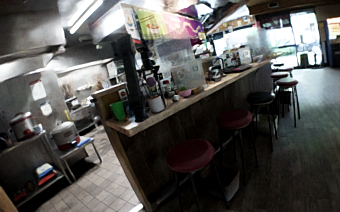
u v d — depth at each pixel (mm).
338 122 1451
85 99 4664
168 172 1333
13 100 1718
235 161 1597
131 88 785
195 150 936
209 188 1249
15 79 1742
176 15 3352
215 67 1238
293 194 953
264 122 1823
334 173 907
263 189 1127
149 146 1202
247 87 2213
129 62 771
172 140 1346
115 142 1053
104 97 1026
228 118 1232
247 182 1275
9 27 1212
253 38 2593
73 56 3816
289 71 2434
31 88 1963
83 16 2259
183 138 1426
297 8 3881
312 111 1949
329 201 735
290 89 3139
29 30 1441
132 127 744
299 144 1448
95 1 1968
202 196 1283
